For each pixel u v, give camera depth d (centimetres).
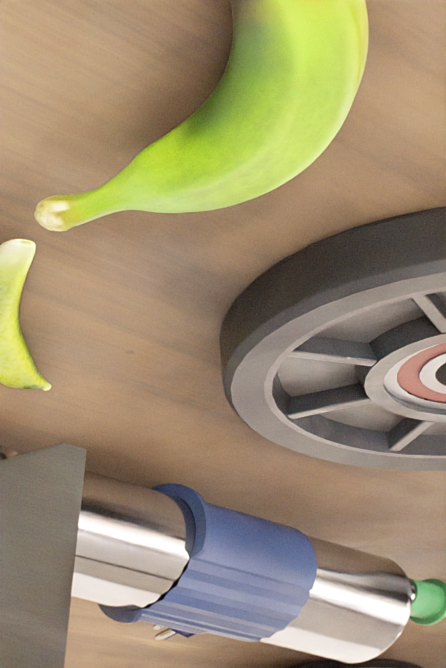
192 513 45.0
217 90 26.4
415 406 38.4
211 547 44.3
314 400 38.2
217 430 43.5
